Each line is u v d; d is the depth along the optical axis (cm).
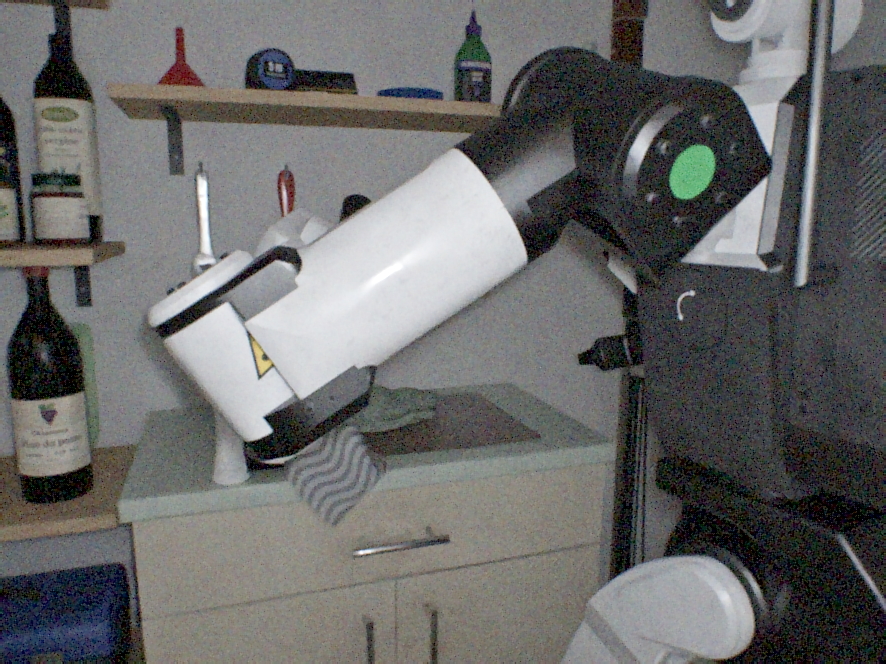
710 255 47.4
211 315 40.0
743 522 54.2
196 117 106.4
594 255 140.0
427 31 121.2
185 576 84.4
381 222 38.6
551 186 38.8
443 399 124.2
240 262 41.6
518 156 38.6
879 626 45.1
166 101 91.3
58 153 96.3
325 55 116.2
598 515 103.5
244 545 86.2
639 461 131.0
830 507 51.5
